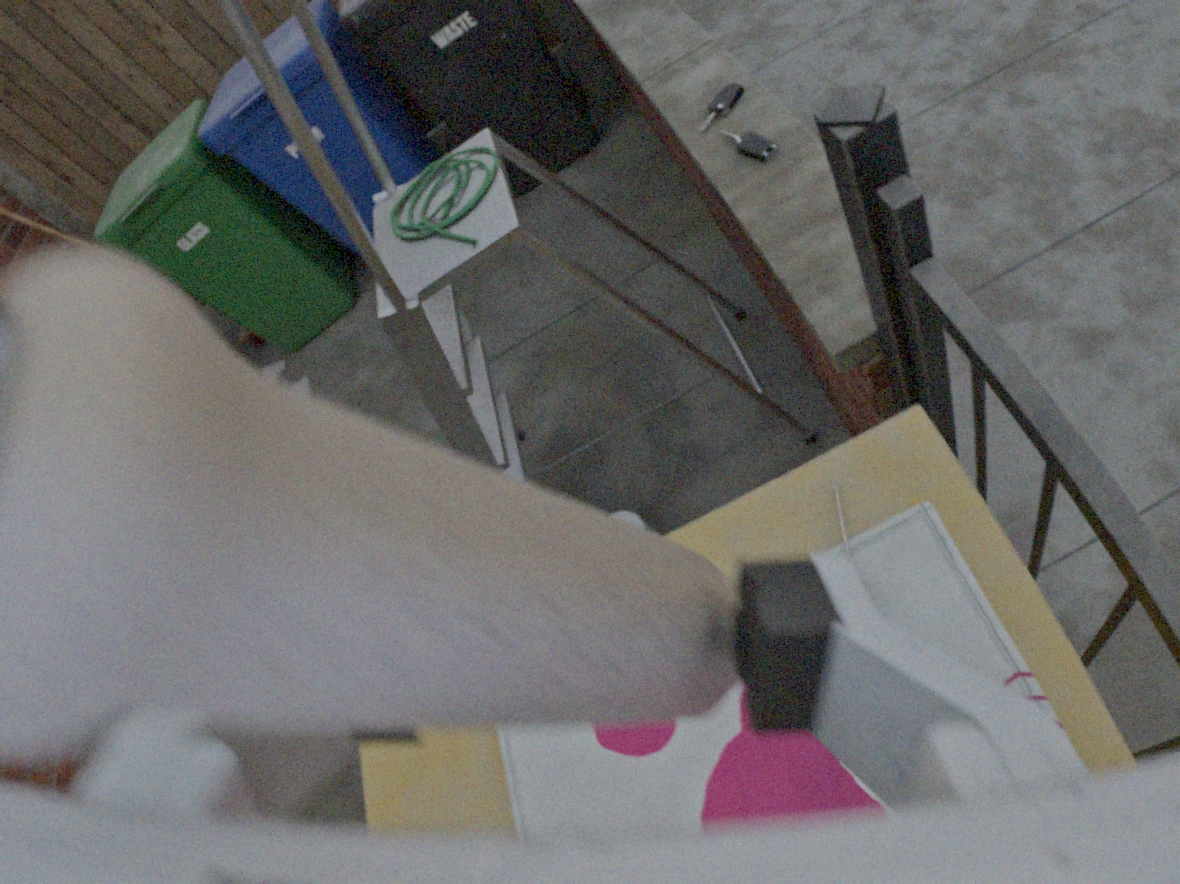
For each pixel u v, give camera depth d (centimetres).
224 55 223.4
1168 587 34.5
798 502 39.1
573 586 6.3
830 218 84.5
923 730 6.6
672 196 201.5
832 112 48.2
